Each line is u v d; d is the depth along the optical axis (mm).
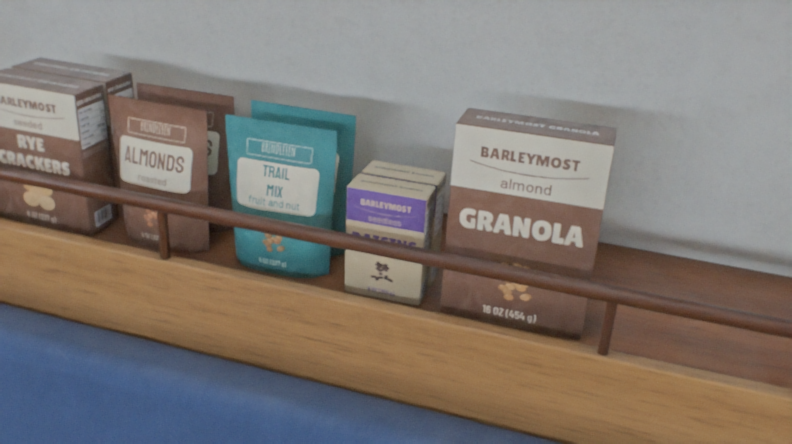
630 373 831
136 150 997
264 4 1135
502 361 874
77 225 1053
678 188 1057
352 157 991
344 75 1140
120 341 997
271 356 973
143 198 944
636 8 986
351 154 989
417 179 931
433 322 882
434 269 988
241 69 1187
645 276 1035
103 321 1038
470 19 1054
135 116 991
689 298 990
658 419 843
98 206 1056
